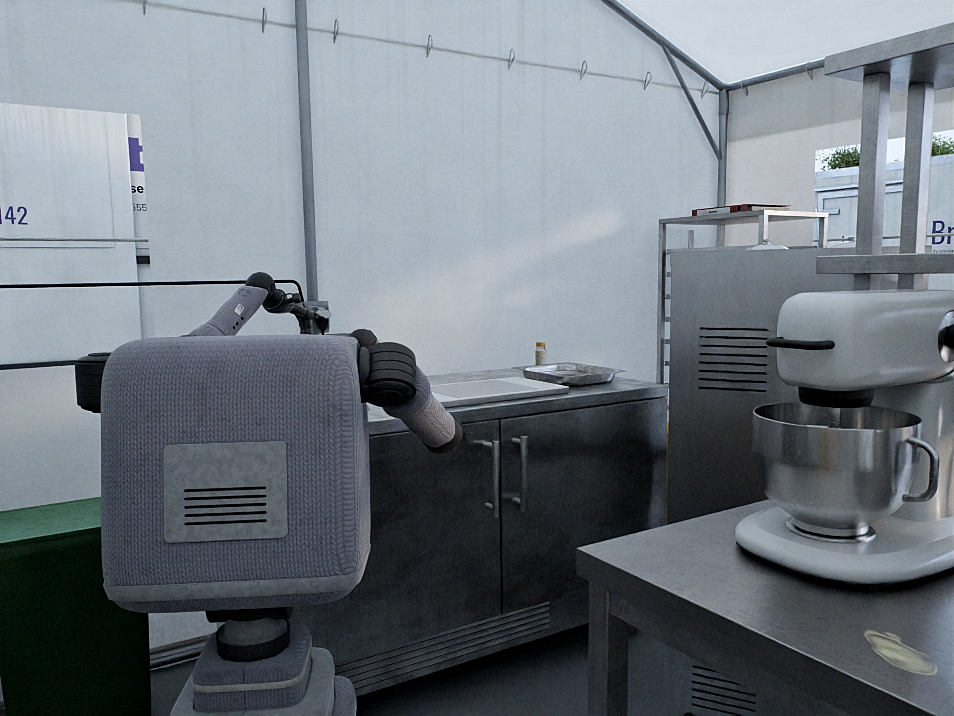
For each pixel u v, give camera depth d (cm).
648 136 345.2
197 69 243.8
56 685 202.1
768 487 100.5
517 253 315.8
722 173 366.4
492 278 310.8
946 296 102.1
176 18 238.9
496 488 218.0
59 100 225.4
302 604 125.8
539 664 253.2
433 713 225.9
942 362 102.1
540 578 237.3
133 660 211.6
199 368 123.8
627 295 348.7
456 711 226.8
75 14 224.9
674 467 188.0
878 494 92.8
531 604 236.5
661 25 332.8
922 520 105.1
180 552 121.8
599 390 247.4
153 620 253.4
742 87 353.1
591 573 104.9
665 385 257.5
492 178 305.8
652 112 344.9
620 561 102.0
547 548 237.6
